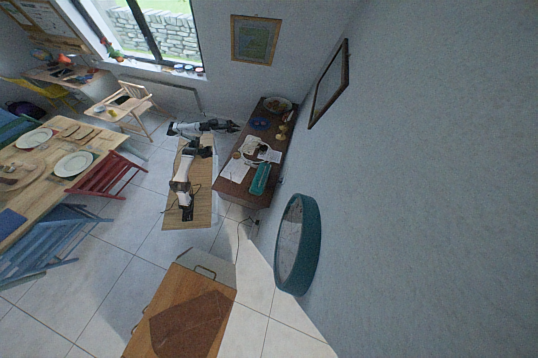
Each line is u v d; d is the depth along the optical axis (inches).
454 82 9.36
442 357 5.84
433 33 12.44
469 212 6.64
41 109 106.90
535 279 4.74
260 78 70.64
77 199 74.94
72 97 123.52
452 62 9.97
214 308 34.54
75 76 96.01
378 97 16.23
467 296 5.83
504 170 6.16
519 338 4.63
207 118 109.69
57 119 71.96
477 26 9.34
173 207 47.90
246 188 49.54
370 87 18.58
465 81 8.80
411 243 8.25
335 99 28.52
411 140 10.61
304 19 47.08
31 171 54.41
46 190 51.54
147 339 31.96
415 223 8.43
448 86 9.61
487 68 8.03
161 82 92.67
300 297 15.72
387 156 12.06
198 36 62.34
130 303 53.55
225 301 35.33
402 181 10.08
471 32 9.55
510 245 5.38
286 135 63.20
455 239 6.73
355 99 21.16
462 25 10.30
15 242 46.31
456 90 9.07
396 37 17.39
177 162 57.64
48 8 72.63
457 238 6.68
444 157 8.33
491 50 8.17
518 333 4.67
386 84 15.78
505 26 7.99
